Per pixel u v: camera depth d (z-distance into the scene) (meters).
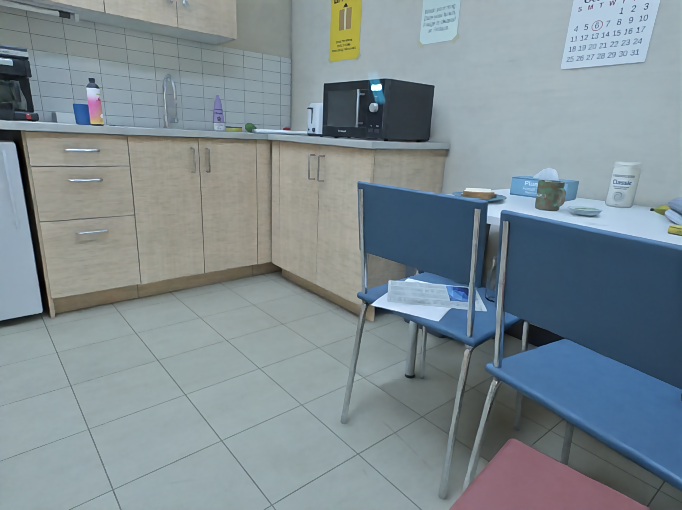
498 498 0.627
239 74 3.047
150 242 2.349
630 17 1.642
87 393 1.587
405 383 1.732
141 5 2.321
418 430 1.464
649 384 0.946
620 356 0.733
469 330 1.110
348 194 2.159
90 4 2.186
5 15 2.232
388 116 2.055
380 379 1.751
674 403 0.883
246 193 2.643
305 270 2.556
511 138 2.048
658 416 0.838
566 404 0.856
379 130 2.063
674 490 1.284
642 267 0.672
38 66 2.354
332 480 1.241
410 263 1.204
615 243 0.698
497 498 0.627
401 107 2.095
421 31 2.348
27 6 2.118
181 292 2.557
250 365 1.810
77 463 1.270
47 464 1.265
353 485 1.227
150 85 2.708
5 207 1.936
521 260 0.859
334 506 1.158
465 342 1.118
